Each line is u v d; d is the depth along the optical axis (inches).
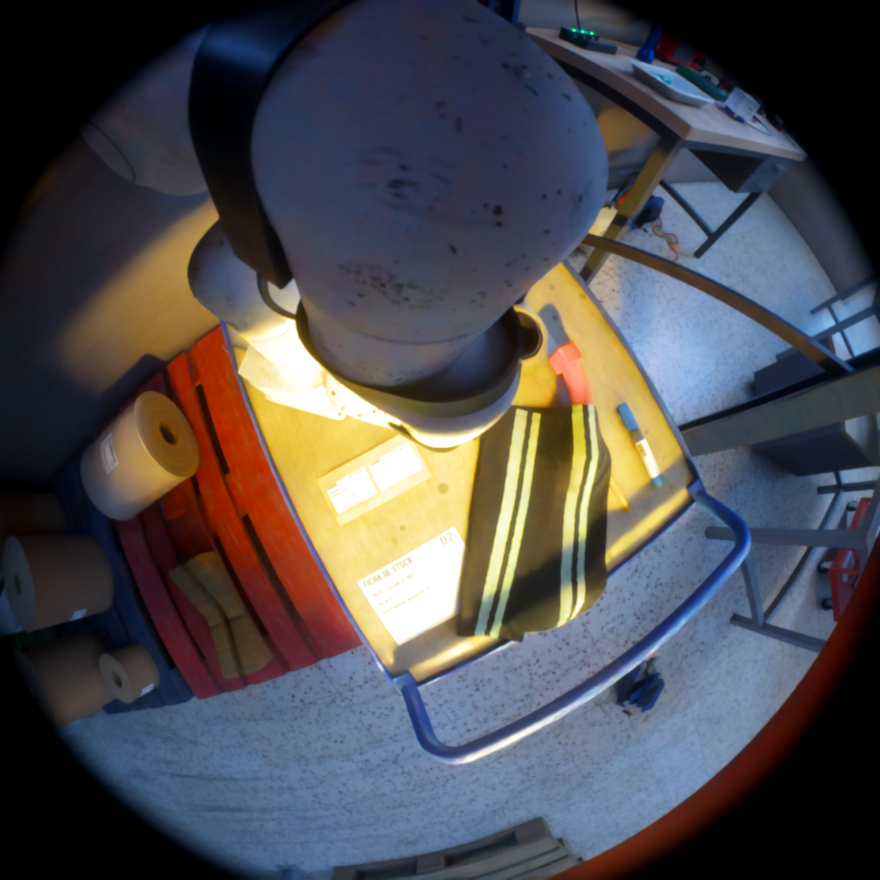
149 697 30.79
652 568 40.72
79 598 26.27
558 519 16.70
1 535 20.16
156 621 33.50
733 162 21.72
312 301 3.29
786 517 41.34
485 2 10.61
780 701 33.23
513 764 35.33
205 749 34.13
